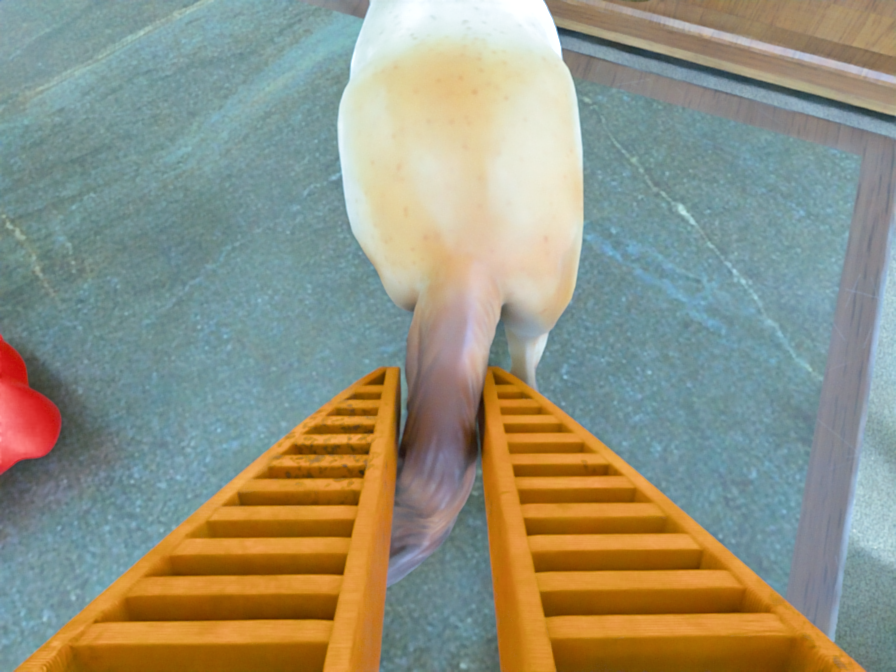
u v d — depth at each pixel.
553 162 0.130
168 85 0.289
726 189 0.268
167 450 0.231
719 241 0.260
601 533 0.101
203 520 0.097
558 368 0.241
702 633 0.077
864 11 0.805
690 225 0.262
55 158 0.275
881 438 0.861
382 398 0.141
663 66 1.082
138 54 0.295
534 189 0.129
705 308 0.250
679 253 0.258
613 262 0.257
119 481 0.227
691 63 1.084
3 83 0.289
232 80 0.289
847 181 0.270
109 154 0.276
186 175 0.272
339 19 0.302
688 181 0.270
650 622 0.078
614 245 0.259
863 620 0.783
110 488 0.227
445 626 0.211
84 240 0.261
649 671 0.078
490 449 0.122
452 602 0.213
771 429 0.233
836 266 0.256
